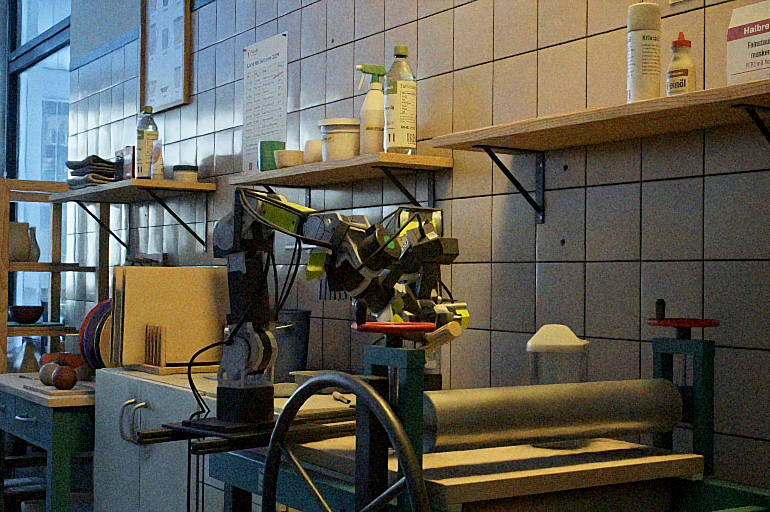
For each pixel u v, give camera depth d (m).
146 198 4.196
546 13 2.353
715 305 1.957
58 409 3.466
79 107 5.046
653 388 1.814
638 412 1.775
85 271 4.542
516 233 2.421
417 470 1.366
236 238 1.887
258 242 1.908
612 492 1.772
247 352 1.878
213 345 1.896
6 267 4.327
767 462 1.858
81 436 3.512
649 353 2.086
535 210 2.350
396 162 2.532
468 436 1.595
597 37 2.221
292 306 3.283
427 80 2.720
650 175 2.093
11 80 6.786
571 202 2.275
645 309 2.097
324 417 2.146
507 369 2.437
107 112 4.719
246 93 3.575
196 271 3.365
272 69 3.424
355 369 2.975
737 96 1.654
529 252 2.383
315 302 3.167
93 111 4.876
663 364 1.919
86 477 4.850
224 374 3.218
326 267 1.763
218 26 3.774
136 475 3.072
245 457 1.988
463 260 2.581
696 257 1.995
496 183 2.484
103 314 3.836
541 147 2.289
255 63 3.525
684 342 1.875
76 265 4.532
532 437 1.668
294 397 1.615
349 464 1.741
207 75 3.842
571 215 2.274
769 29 1.673
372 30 2.939
